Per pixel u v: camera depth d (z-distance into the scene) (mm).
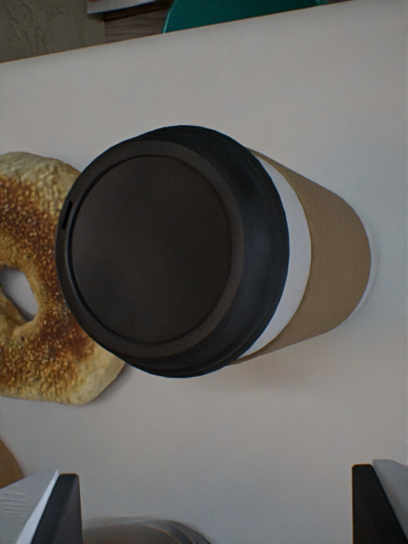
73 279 284
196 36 396
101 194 282
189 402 388
